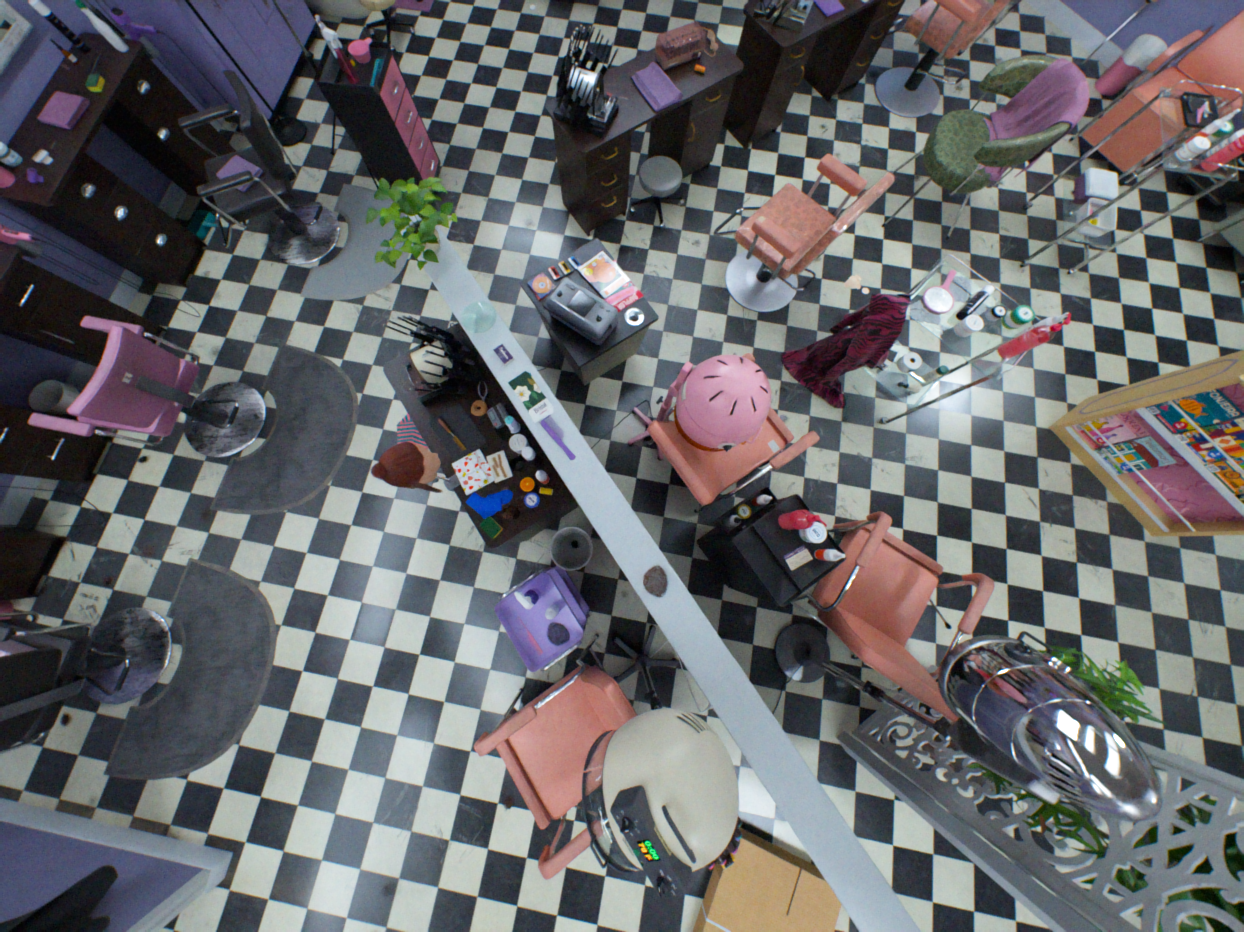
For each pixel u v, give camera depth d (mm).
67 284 2448
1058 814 1375
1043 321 1944
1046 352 3005
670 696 2482
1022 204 3297
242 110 2305
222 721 2431
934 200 3302
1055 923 1249
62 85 2472
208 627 2547
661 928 2226
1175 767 1422
